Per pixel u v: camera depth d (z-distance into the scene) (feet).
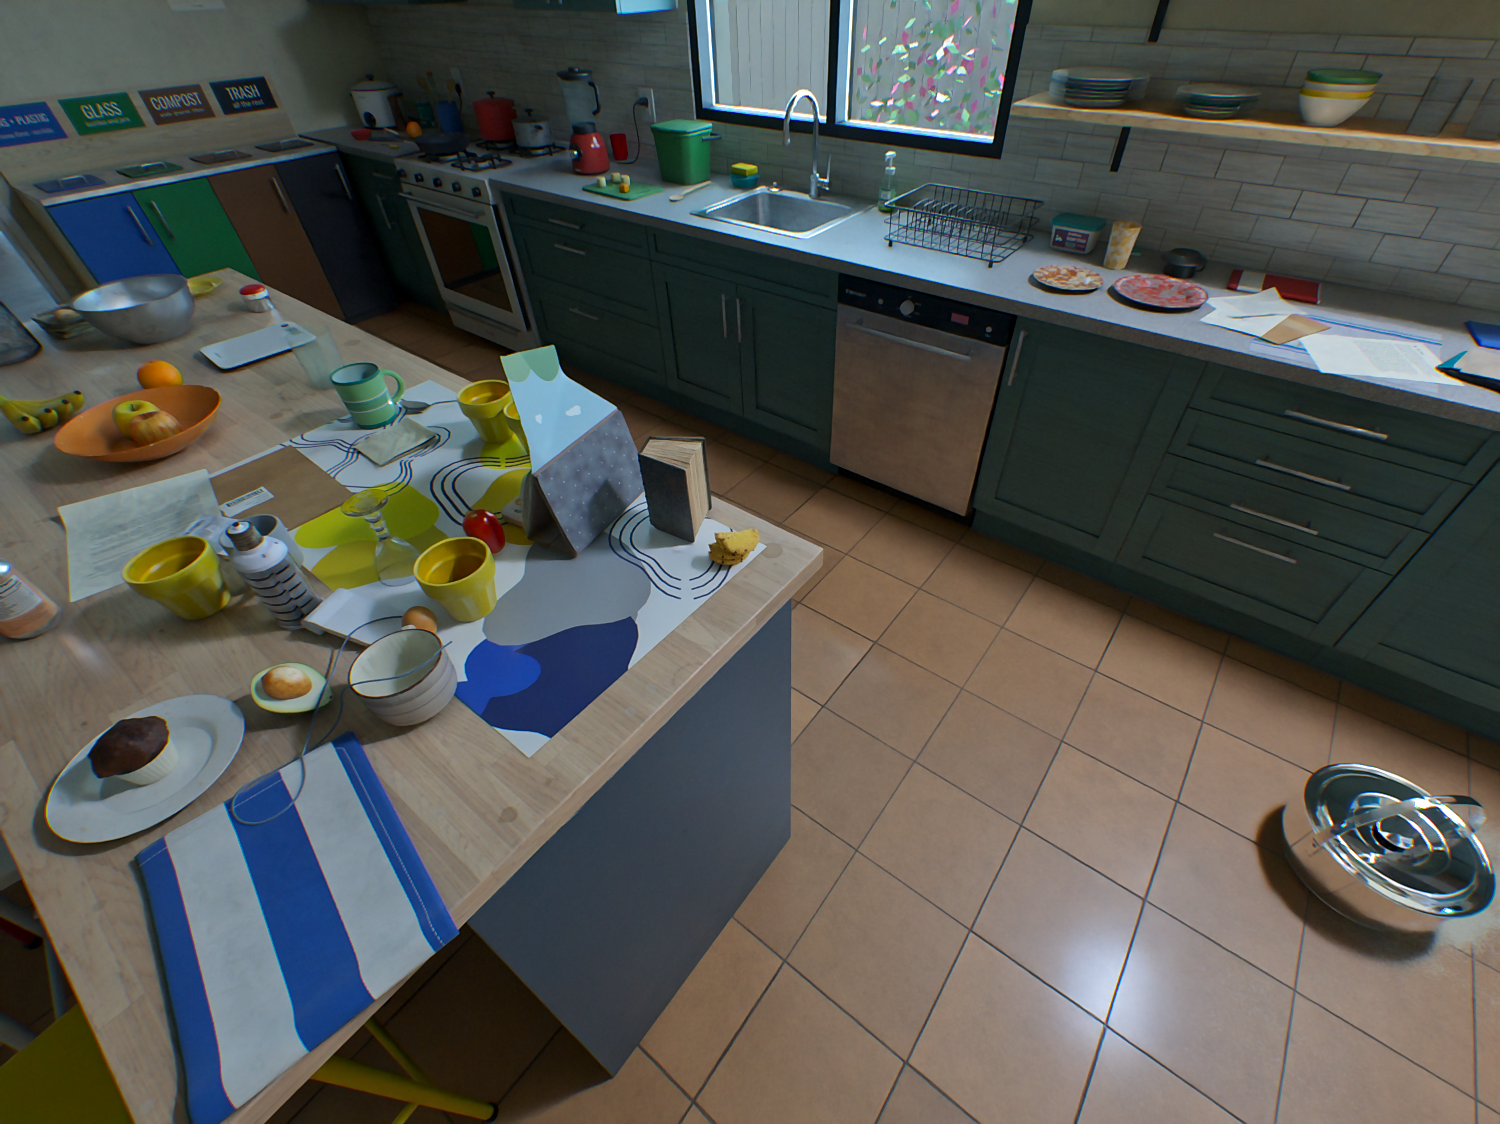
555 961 2.952
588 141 9.316
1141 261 6.651
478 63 11.306
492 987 4.624
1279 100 5.727
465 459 4.190
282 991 2.018
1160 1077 4.203
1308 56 5.483
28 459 4.268
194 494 3.929
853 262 6.752
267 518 3.328
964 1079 4.210
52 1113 2.495
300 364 4.802
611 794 2.755
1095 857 5.224
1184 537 6.408
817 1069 4.258
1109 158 6.687
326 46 12.073
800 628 7.036
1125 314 5.701
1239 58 5.733
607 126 10.367
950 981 4.611
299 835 2.377
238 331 5.704
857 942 4.800
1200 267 6.504
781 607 3.389
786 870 5.184
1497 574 5.072
